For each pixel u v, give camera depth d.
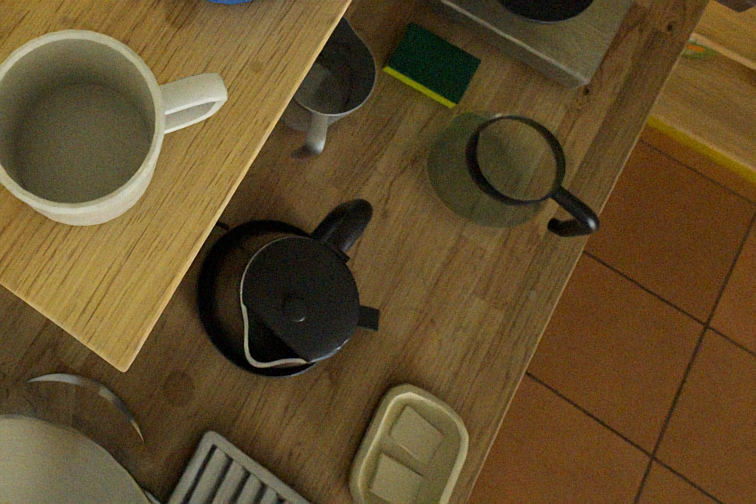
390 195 1.116
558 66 1.118
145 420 1.037
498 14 1.137
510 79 1.163
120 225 0.454
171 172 0.462
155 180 0.461
